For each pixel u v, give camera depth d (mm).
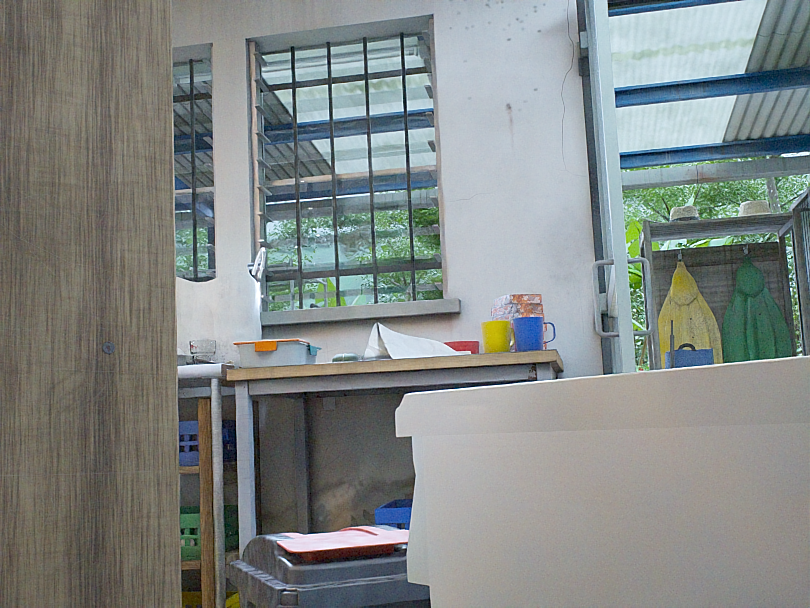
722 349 5813
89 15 617
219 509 2609
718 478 768
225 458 2921
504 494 975
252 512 2544
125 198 615
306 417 3084
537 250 3041
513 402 968
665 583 807
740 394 754
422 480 1088
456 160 3128
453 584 1036
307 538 1591
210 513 2672
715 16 4531
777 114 5617
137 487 595
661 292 5923
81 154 602
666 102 5178
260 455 3141
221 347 2872
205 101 5271
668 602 804
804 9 4468
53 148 592
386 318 3107
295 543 1548
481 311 3054
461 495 1030
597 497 872
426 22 3268
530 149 3084
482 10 3170
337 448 3093
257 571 1673
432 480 1073
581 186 3038
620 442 853
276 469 3125
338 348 3132
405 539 1572
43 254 580
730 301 5775
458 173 3121
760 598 734
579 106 3069
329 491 3082
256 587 1604
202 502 2681
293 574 1492
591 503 878
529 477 946
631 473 841
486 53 3150
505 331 2534
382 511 2567
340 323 3140
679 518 798
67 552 566
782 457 723
